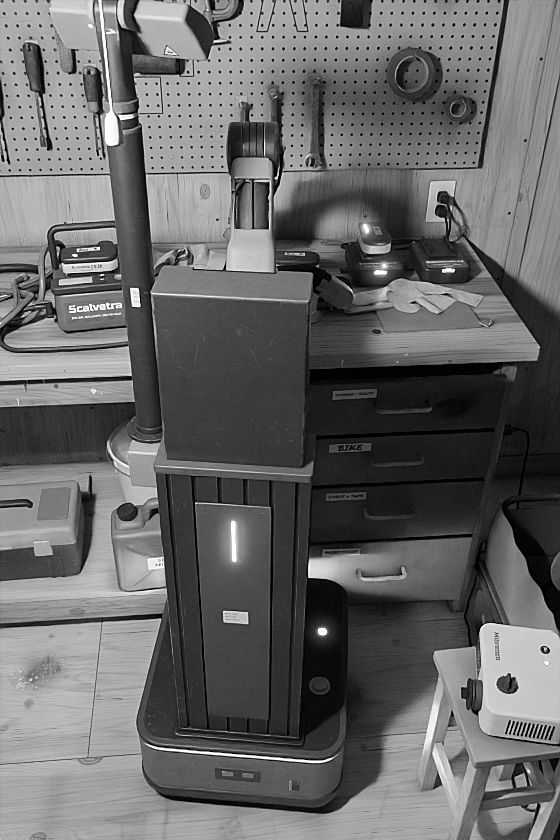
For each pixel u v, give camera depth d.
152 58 1.843
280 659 1.552
